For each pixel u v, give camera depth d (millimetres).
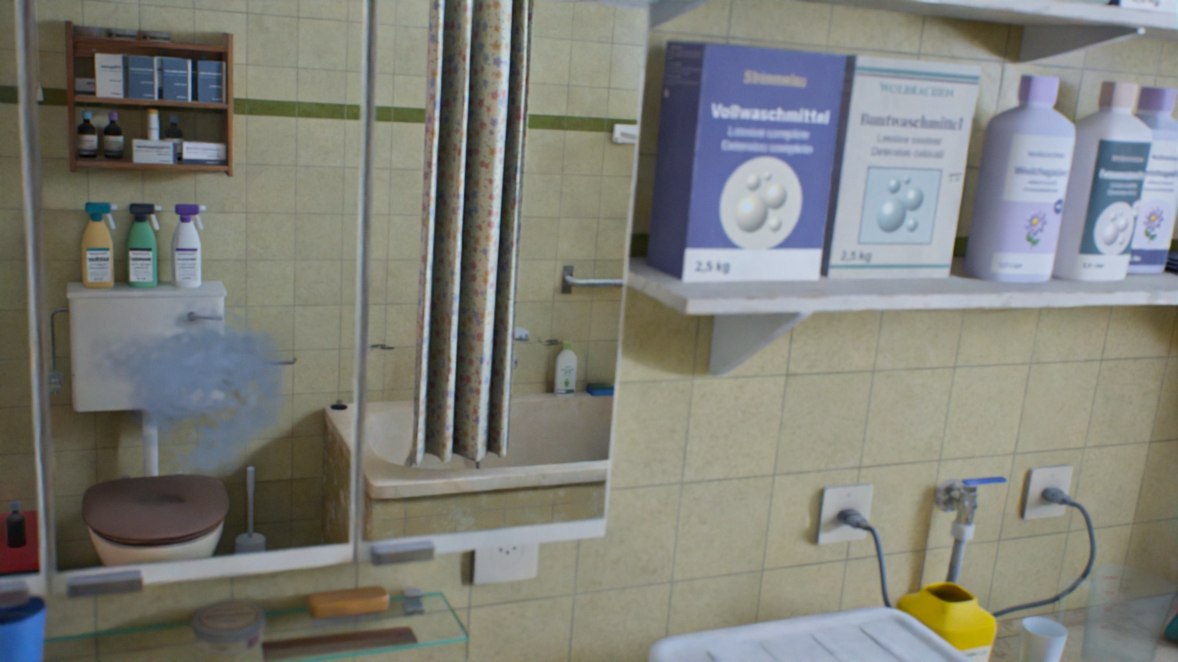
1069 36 1537
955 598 1665
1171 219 1641
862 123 1378
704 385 1557
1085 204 1515
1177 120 1775
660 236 1370
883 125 1391
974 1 1279
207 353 1116
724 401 1576
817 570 1721
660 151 1364
